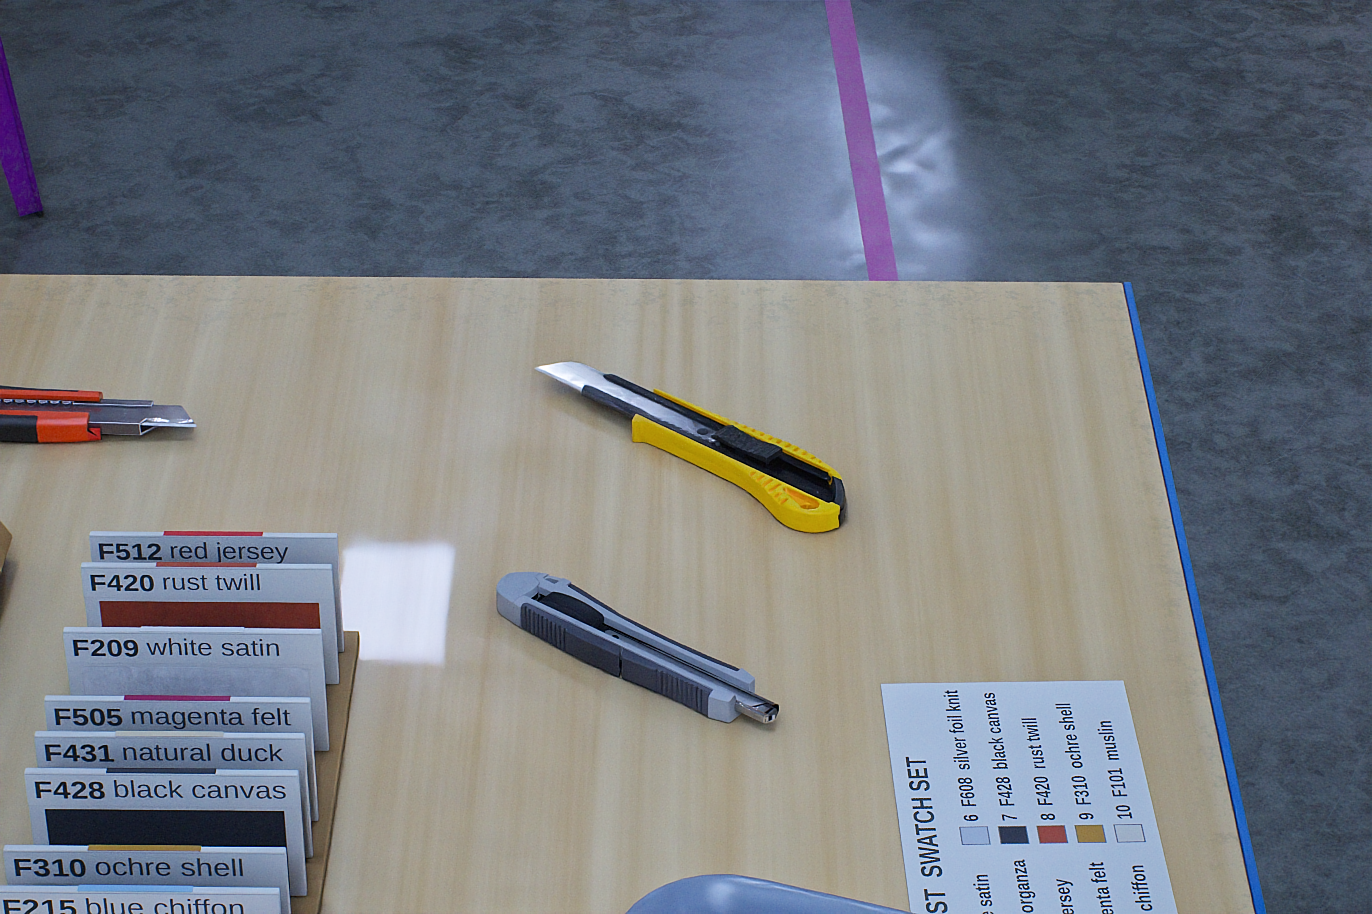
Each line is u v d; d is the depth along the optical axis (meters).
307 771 1.272
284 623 1.342
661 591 1.425
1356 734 2.751
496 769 1.322
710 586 1.428
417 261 3.401
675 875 1.268
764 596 1.422
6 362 1.578
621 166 3.576
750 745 1.336
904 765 1.325
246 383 1.564
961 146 3.619
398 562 1.442
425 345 1.594
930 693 1.365
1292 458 3.101
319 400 1.552
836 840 1.286
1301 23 3.883
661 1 3.922
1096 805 1.304
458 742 1.336
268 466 1.504
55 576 1.431
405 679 1.371
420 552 1.448
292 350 1.589
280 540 1.347
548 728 1.344
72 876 1.186
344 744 1.334
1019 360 1.586
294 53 3.800
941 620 1.408
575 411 1.545
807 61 3.791
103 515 1.470
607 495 1.486
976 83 3.747
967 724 1.347
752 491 1.483
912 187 3.540
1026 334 1.606
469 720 1.348
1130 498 1.487
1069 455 1.516
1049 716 1.352
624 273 3.383
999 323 1.615
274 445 1.519
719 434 1.502
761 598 1.421
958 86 3.741
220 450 1.515
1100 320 1.618
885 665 1.381
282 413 1.542
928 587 1.428
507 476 1.499
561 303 1.628
